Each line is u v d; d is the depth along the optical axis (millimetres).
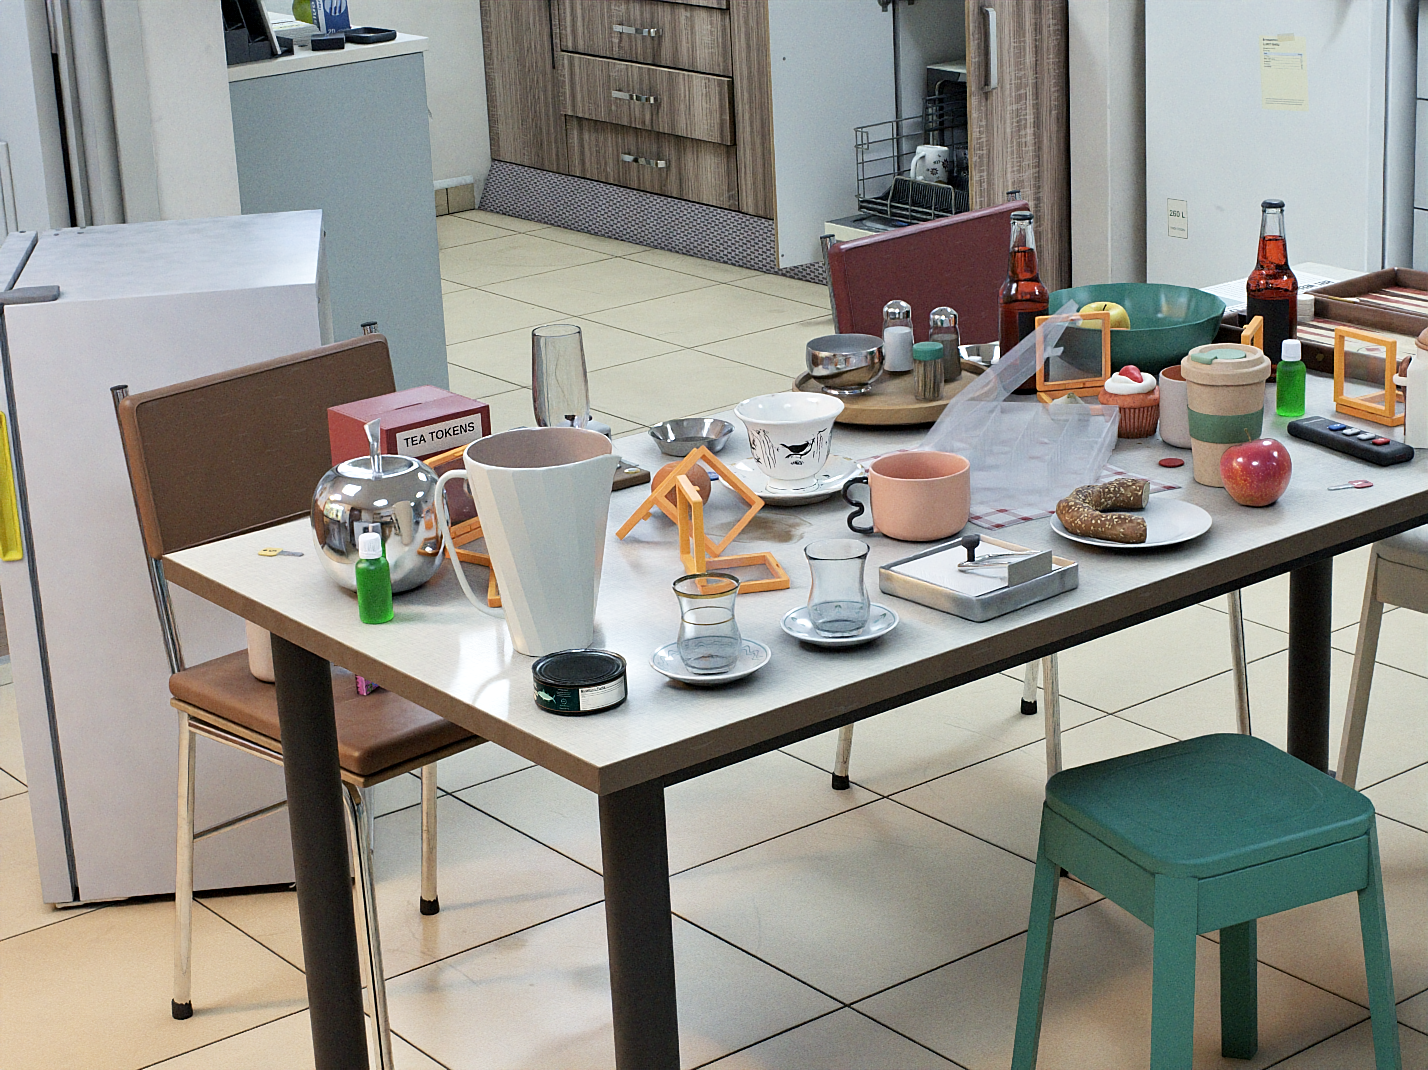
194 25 4842
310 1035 3586
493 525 2658
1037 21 6225
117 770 3905
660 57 7608
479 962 3757
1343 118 5716
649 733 2512
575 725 2538
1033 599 2772
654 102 7613
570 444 2736
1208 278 6111
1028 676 4453
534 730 2531
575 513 2642
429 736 3256
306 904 3133
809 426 3075
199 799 3931
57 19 4766
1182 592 2850
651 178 7765
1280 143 5863
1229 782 3120
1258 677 4579
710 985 3664
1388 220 5772
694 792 4254
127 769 3907
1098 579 2835
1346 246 5786
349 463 2901
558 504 2631
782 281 7331
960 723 4458
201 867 3962
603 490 2666
